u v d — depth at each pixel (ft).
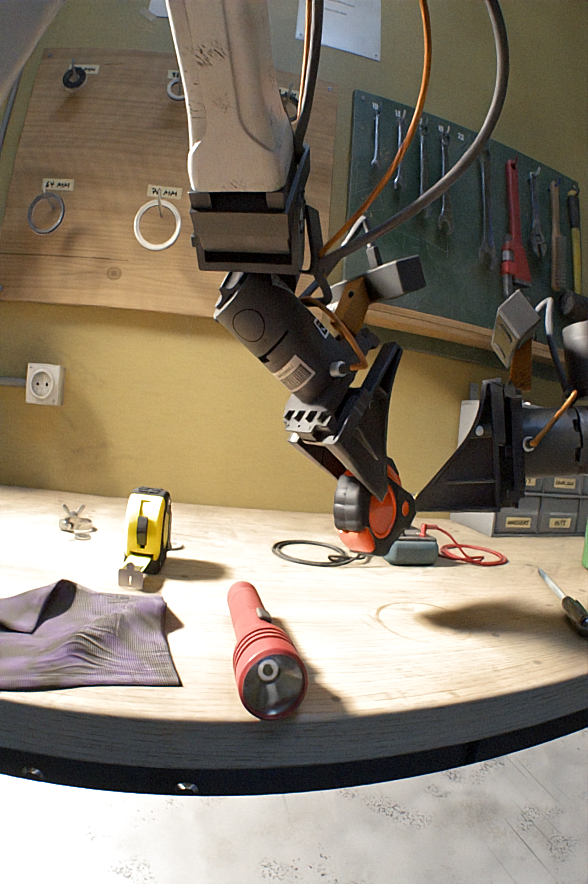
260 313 1.135
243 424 2.967
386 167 2.985
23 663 0.851
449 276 3.131
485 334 2.964
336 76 2.940
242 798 0.649
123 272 2.680
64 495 2.624
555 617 1.460
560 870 0.466
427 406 3.228
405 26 3.024
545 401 3.461
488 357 3.235
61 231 2.576
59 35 2.495
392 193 3.005
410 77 3.058
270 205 0.921
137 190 2.658
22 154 2.472
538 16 3.305
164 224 2.711
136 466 2.842
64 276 2.603
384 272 1.228
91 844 0.497
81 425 2.754
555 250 3.215
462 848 0.546
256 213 0.930
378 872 0.513
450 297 3.141
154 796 0.621
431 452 3.256
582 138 3.455
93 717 0.790
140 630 1.117
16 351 2.632
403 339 3.082
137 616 1.153
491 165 3.164
